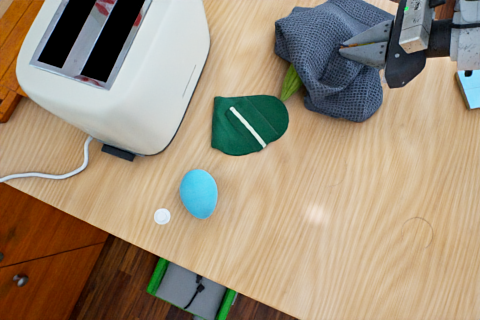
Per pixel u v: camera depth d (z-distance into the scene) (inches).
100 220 18.18
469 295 17.23
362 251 17.77
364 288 17.36
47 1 12.65
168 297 45.03
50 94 11.82
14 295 30.70
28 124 19.38
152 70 12.67
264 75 19.95
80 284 46.32
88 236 42.47
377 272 17.53
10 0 21.25
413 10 13.19
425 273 17.50
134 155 18.50
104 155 18.96
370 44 16.22
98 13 12.46
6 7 21.13
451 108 19.48
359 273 17.53
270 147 19.01
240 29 20.63
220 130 18.77
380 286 17.38
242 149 18.85
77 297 47.15
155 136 16.08
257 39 20.47
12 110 19.36
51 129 19.31
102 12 12.47
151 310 49.95
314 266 17.62
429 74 19.95
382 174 18.65
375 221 18.10
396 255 17.71
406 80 15.09
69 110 12.12
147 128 14.66
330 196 18.40
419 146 18.99
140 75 12.09
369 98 18.63
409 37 12.92
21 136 19.23
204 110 19.50
